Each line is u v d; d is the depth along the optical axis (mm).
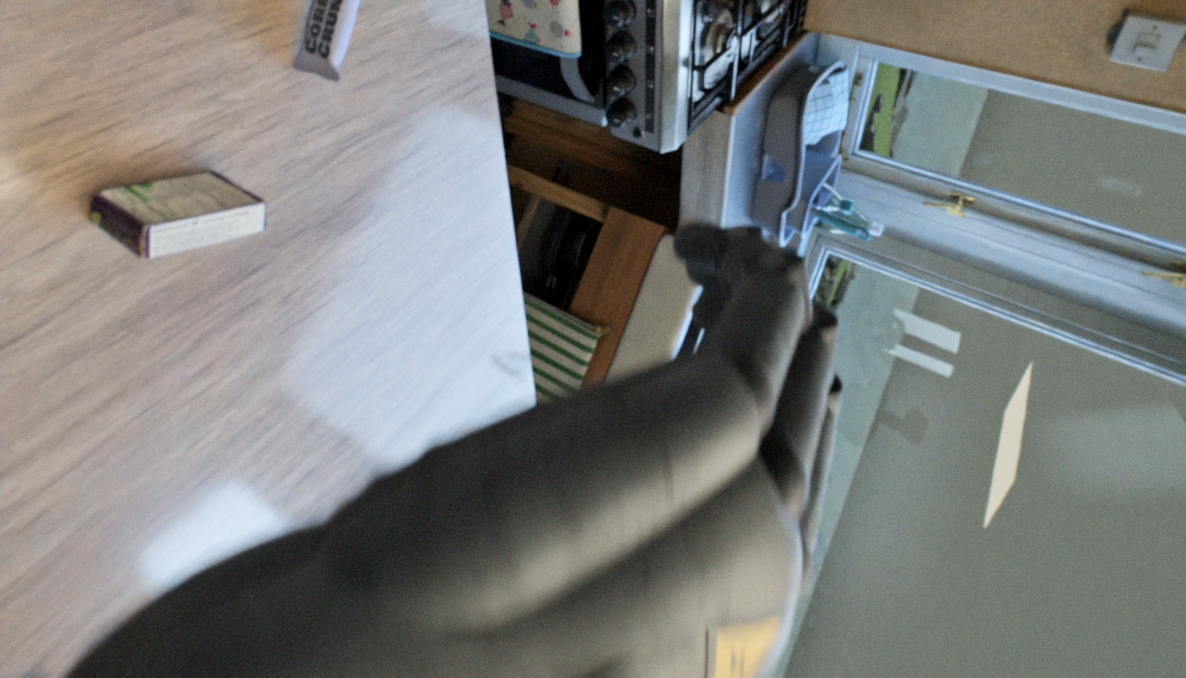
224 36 520
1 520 485
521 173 1696
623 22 947
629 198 2042
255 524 699
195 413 598
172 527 613
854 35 1448
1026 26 1259
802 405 127
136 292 520
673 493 92
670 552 93
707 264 164
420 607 75
